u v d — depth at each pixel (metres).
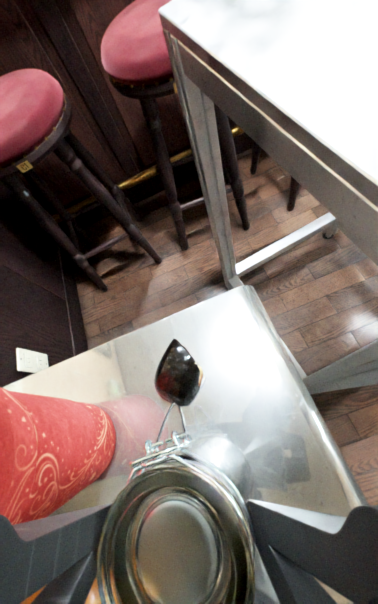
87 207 1.105
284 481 0.145
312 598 0.067
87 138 1.024
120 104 0.961
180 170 1.281
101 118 0.976
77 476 0.129
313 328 0.923
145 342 0.196
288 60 0.222
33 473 0.098
